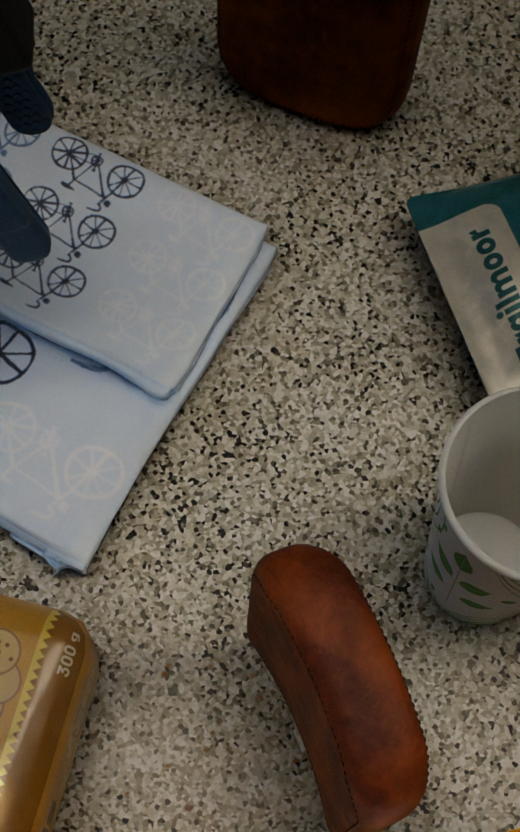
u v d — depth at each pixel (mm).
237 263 559
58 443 539
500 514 538
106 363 548
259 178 592
